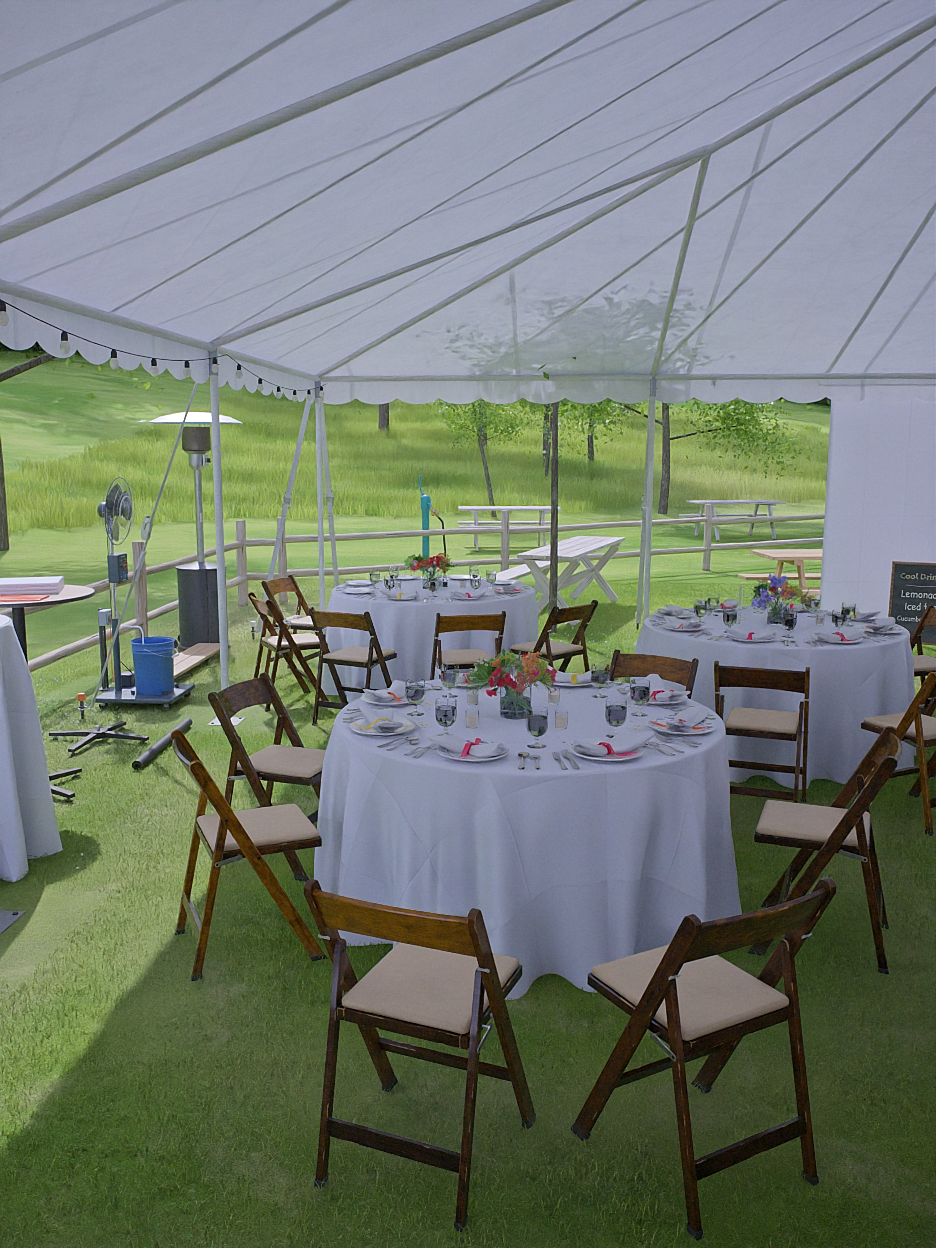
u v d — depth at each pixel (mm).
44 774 4697
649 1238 2456
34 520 21085
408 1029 2557
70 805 5424
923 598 9020
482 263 7244
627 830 3529
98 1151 2758
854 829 3787
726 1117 2900
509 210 5981
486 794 3486
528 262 7613
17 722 4606
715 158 6352
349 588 7845
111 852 4794
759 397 9406
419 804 3599
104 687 8016
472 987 2676
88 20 2550
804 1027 3350
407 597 7359
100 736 6548
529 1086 3040
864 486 9463
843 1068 3129
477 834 3538
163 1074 3097
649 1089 3026
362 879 3824
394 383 9665
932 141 6126
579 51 3903
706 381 9426
